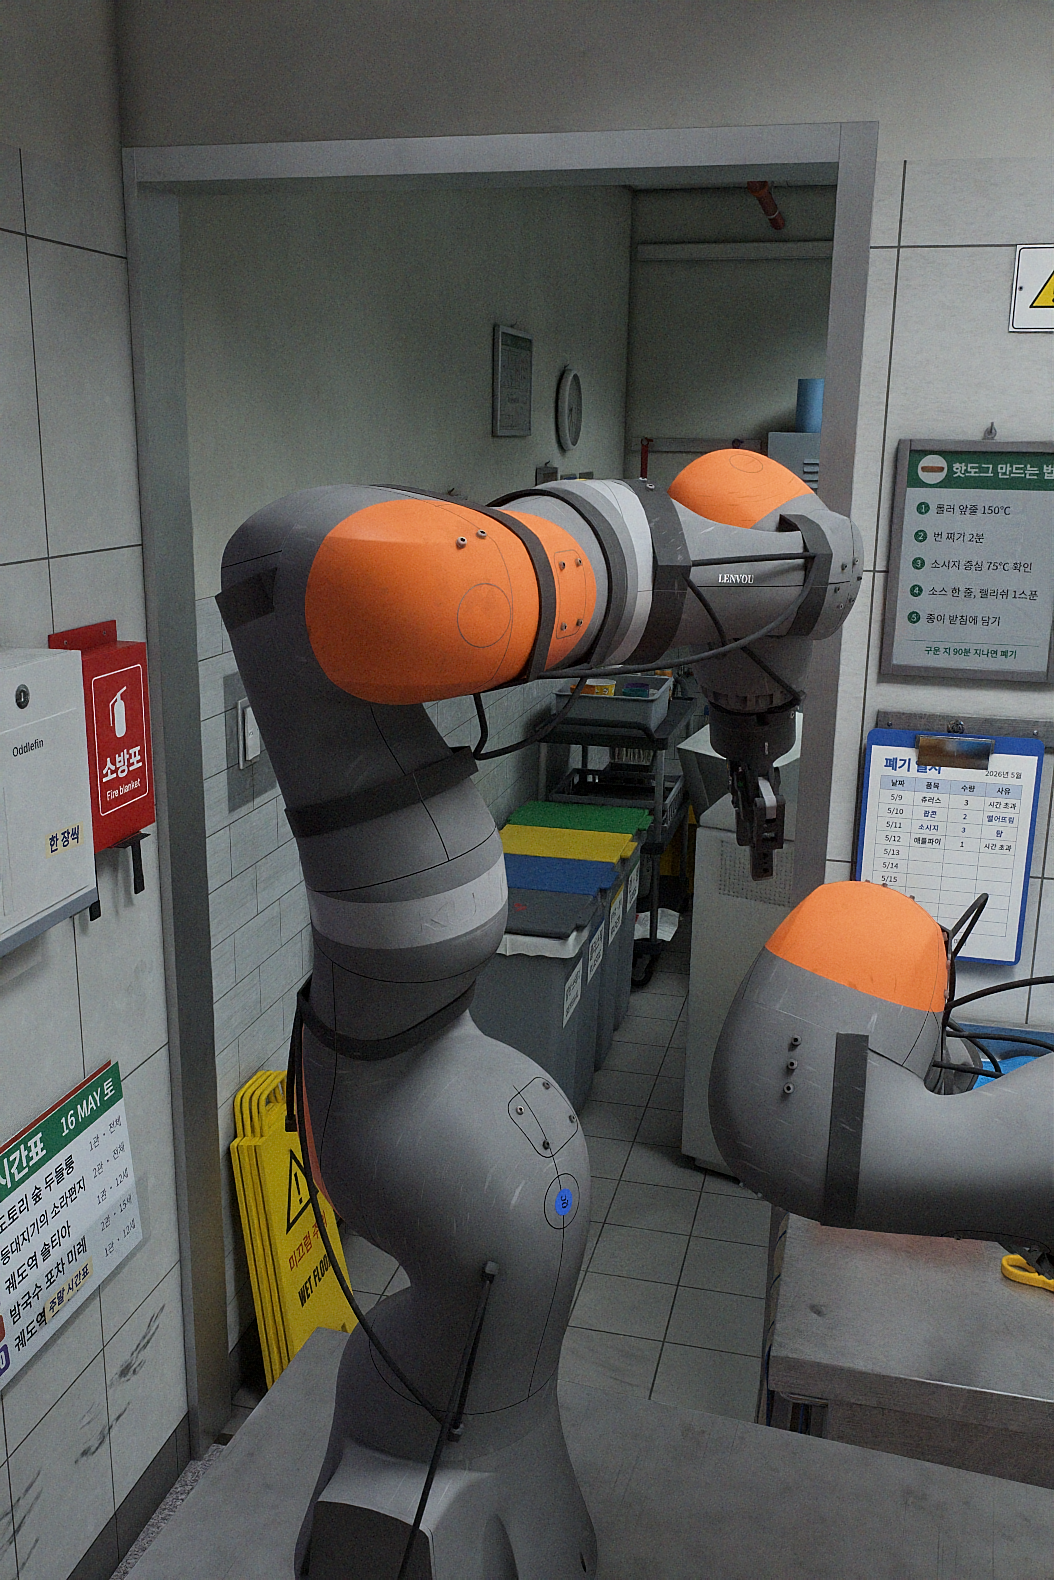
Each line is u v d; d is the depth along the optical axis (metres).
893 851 1.914
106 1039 2.104
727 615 1.036
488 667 0.831
